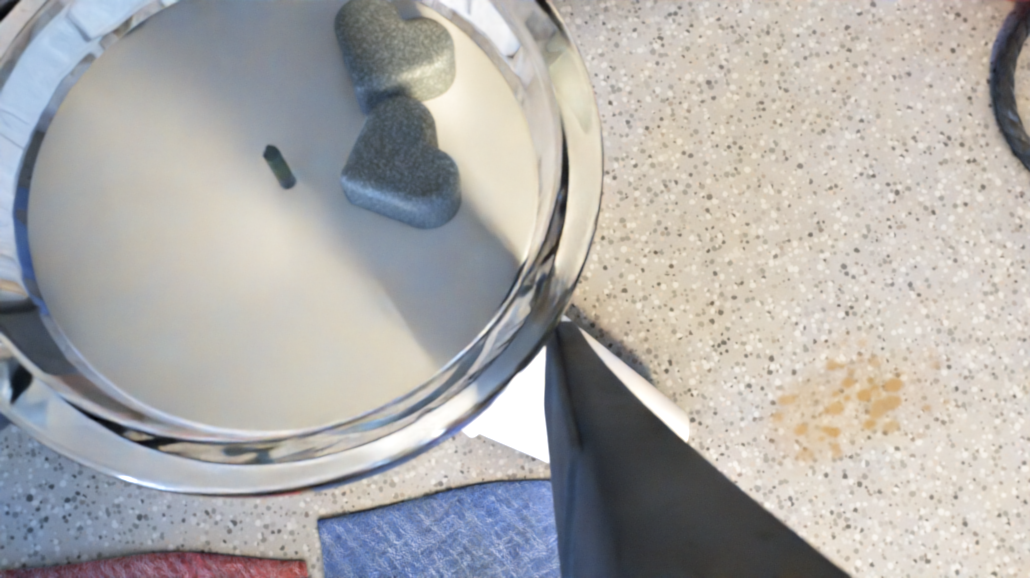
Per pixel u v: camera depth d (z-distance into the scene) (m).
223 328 0.104
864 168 0.493
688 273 0.486
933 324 0.483
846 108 0.498
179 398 0.101
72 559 0.466
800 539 0.057
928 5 0.505
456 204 0.107
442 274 0.108
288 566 0.463
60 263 0.106
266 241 0.108
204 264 0.107
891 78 0.500
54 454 0.472
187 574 0.463
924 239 0.488
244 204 0.110
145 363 0.102
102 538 0.467
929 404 0.477
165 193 0.110
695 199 0.491
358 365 0.103
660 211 0.490
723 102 0.498
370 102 0.111
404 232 0.109
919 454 0.474
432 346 0.105
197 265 0.107
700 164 0.493
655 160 0.493
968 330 0.482
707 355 0.480
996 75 0.494
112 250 0.107
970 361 0.480
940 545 0.468
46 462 0.472
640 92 0.498
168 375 0.102
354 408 0.102
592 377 0.089
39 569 0.463
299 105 0.115
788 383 0.478
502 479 0.471
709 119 0.497
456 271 0.108
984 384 0.479
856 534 0.469
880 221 0.490
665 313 0.483
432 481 0.471
